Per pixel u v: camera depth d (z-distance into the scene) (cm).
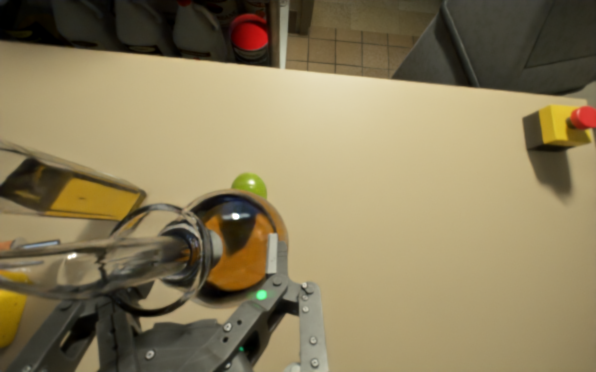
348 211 41.8
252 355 12.8
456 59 74.8
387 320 38.8
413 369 37.7
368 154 44.1
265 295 13.2
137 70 43.7
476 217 43.4
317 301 12.9
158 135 41.7
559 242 43.7
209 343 10.7
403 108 46.5
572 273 42.8
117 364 9.8
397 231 41.8
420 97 47.3
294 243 40.0
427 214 42.8
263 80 45.3
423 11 151.2
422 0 152.8
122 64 43.7
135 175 40.1
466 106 47.7
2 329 32.6
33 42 89.4
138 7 81.1
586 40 60.6
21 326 34.8
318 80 46.2
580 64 64.7
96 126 41.2
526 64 60.8
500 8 59.4
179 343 11.3
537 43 57.9
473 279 41.2
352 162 43.6
